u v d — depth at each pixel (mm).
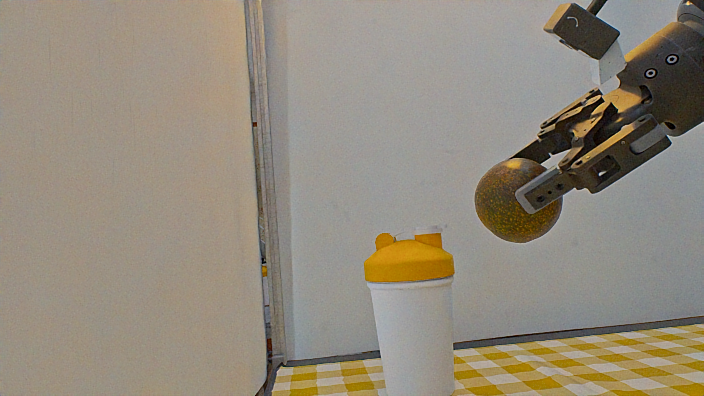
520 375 557
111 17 219
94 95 197
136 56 247
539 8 821
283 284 739
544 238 785
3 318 126
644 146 310
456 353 682
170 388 259
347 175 766
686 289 795
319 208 753
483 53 808
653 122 305
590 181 323
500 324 766
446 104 791
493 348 692
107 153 205
